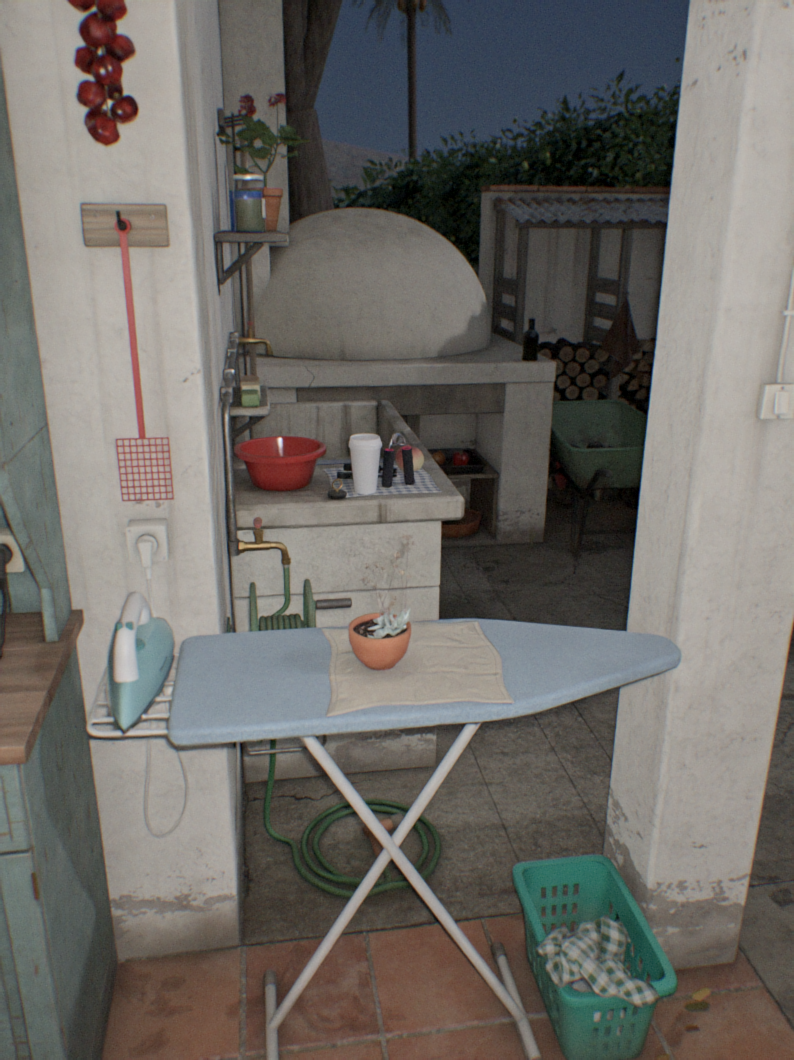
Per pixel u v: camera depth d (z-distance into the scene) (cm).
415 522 242.5
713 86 146.5
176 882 195.0
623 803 198.7
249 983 193.0
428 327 430.2
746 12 136.0
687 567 163.8
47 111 141.8
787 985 193.5
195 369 158.8
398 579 247.2
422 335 429.2
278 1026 180.0
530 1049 175.5
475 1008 187.3
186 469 164.5
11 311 135.9
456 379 421.1
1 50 138.1
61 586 160.4
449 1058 176.1
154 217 147.6
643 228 501.0
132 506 165.3
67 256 149.3
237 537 235.5
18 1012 142.9
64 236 148.2
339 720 136.7
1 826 130.1
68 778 158.8
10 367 133.9
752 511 161.3
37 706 135.4
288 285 428.3
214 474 187.8
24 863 133.1
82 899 165.4
